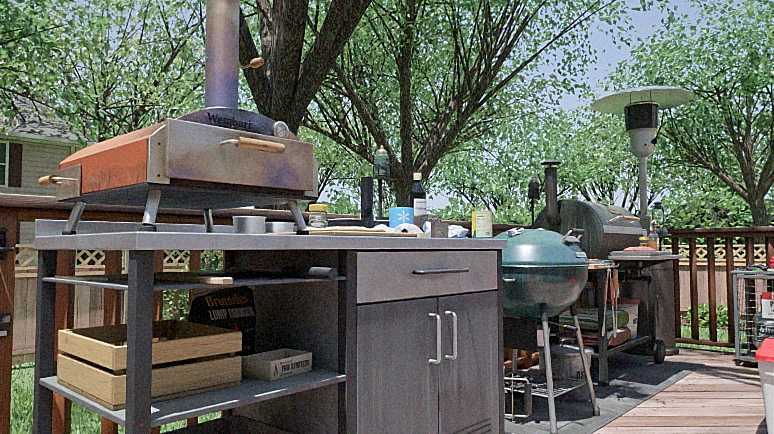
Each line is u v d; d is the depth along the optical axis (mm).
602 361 3417
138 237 1058
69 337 1332
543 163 3555
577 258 2622
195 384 1270
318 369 1535
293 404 1628
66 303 1774
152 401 1201
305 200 1424
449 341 1799
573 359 3049
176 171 1135
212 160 1196
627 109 4674
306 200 1424
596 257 3423
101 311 7548
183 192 1216
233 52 1335
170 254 8295
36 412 1429
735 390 3318
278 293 1695
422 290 1707
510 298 2640
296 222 1432
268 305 1727
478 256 1942
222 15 1323
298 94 6164
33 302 6962
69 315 1795
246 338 1646
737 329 3995
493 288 2007
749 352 4300
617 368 3913
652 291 4127
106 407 1162
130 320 1076
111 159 1236
